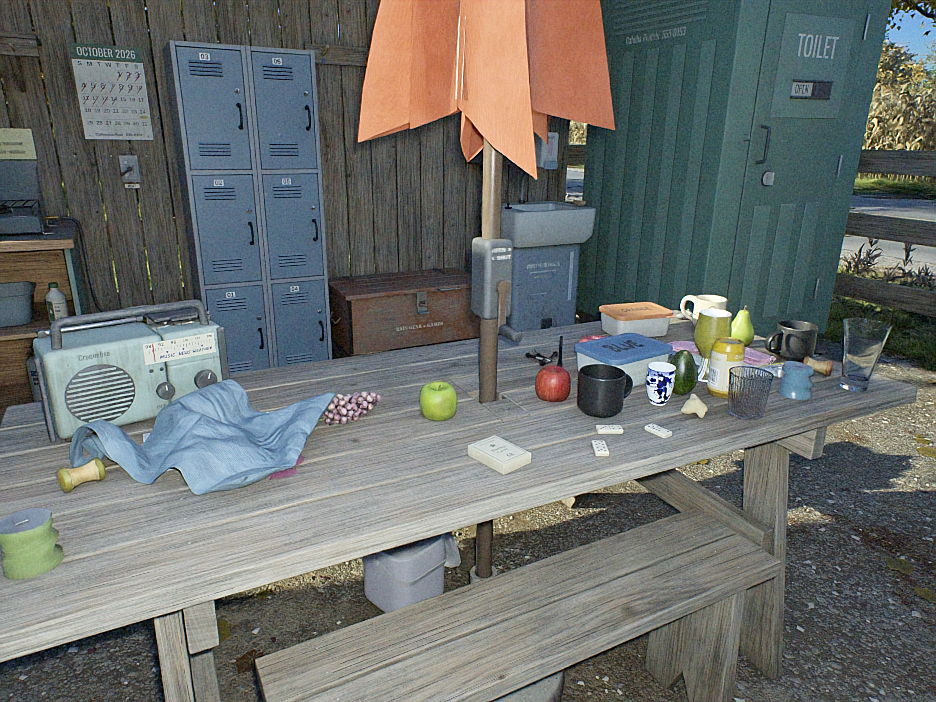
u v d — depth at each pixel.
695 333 1.505
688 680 1.536
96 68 2.994
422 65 1.116
